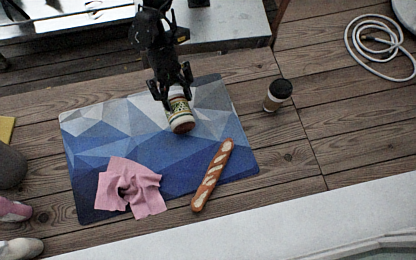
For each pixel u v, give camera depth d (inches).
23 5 70.15
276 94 27.99
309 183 29.43
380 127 31.49
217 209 28.51
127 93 32.51
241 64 33.89
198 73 33.44
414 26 34.20
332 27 35.73
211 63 33.89
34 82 73.95
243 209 28.53
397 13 35.05
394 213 25.56
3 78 74.23
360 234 24.70
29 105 31.93
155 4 22.73
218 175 28.52
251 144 30.71
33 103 32.01
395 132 31.32
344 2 36.98
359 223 25.22
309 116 31.83
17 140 30.60
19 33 67.55
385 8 36.69
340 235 24.74
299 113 31.93
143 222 28.04
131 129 31.01
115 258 24.62
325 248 24.08
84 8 70.10
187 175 29.46
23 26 68.19
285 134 31.12
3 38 67.04
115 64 75.90
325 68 33.84
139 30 22.36
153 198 28.42
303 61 34.12
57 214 28.20
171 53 25.26
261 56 34.28
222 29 34.30
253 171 29.66
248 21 34.72
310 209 26.13
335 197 26.64
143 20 21.80
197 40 33.76
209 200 29.29
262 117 31.73
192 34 34.03
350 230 24.93
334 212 25.87
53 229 27.74
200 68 33.65
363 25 35.85
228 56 34.23
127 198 28.27
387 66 33.98
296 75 33.49
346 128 31.42
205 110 31.81
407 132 31.33
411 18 34.57
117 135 30.77
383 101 32.51
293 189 29.21
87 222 27.88
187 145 30.49
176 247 24.88
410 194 26.45
